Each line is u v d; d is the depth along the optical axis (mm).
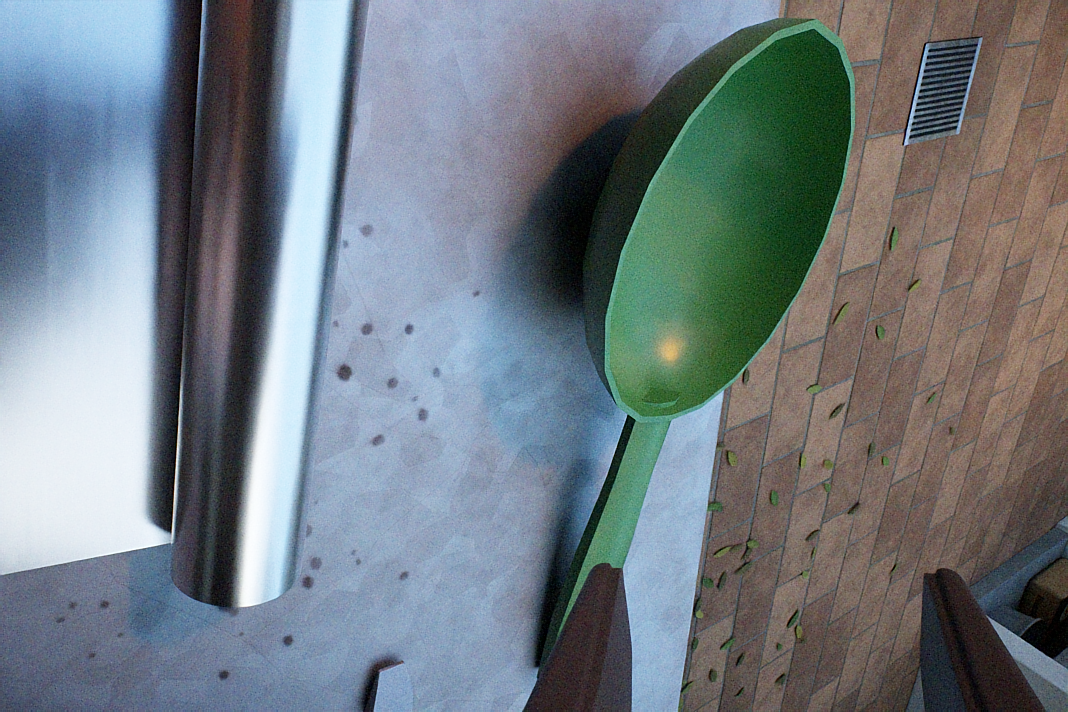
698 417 263
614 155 203
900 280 1997
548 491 236
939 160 1898
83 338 148
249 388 145
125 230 145
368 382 187
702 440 269
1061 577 3294
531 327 209
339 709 222
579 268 210
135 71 137
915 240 1966
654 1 192
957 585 77
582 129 194
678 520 279
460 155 178
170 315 155
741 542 2043
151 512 168
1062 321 2656
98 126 137
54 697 173
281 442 151
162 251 150
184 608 182
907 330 2108
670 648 308
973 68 1822
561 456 233
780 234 216
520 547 238
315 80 130
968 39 1771
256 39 125
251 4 124
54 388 148
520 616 250
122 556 169
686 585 297
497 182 186
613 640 80
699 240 221
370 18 156
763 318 220
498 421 215
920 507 2578
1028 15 1874
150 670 184
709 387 220
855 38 1570
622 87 196
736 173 213
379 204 172
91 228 142
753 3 209
